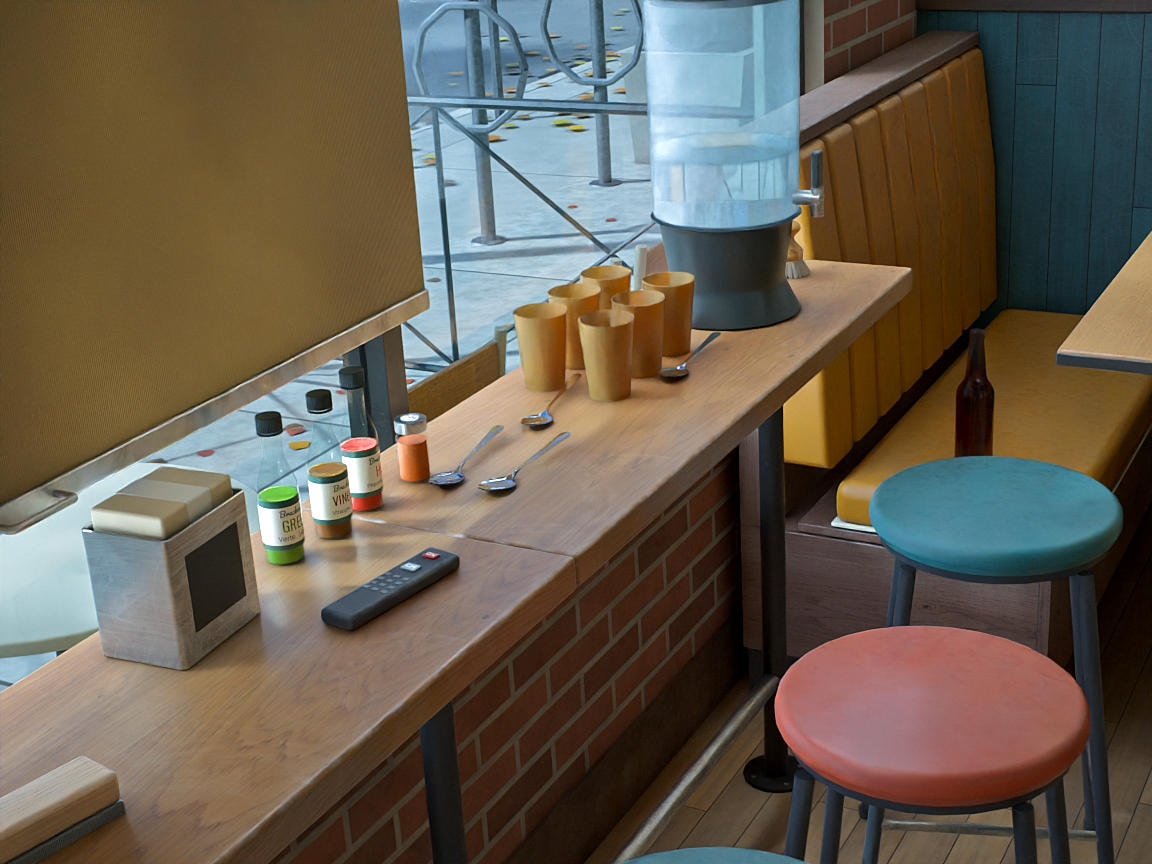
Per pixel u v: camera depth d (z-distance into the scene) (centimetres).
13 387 152.9
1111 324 296.0
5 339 151.4
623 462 203.8
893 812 293.6
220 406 177.9
